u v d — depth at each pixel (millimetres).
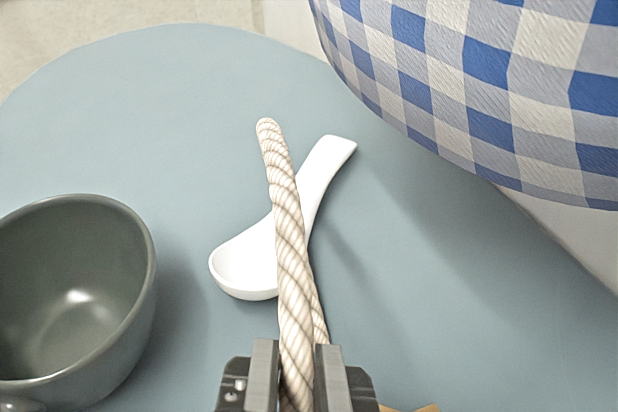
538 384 249
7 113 493
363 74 199
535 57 131
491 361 259
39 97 507
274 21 687
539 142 148
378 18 170
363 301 294
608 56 122
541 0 125
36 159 433
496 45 137
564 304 276
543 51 129
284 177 178
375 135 399
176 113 456
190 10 687
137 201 379
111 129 451
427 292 293
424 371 260
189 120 445
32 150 443
